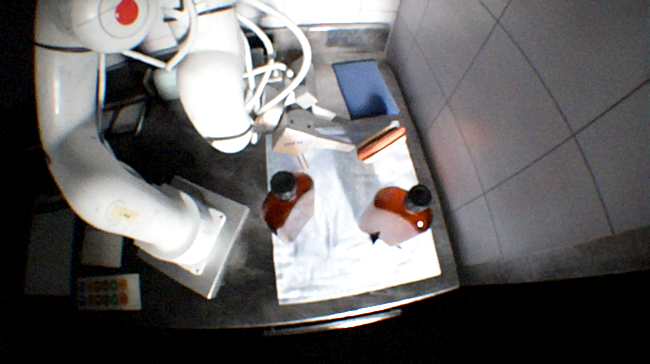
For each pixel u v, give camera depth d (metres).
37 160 0.510
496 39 0.290
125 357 1.000
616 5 0.117
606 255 0.166
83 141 0.218
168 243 0.350
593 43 0.152
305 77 0.341
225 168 0.524
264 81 0.334
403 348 1.129
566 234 0.223
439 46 0.442
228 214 0.469
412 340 1.147
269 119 0.378
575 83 0.187
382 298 0.437
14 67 0.393
